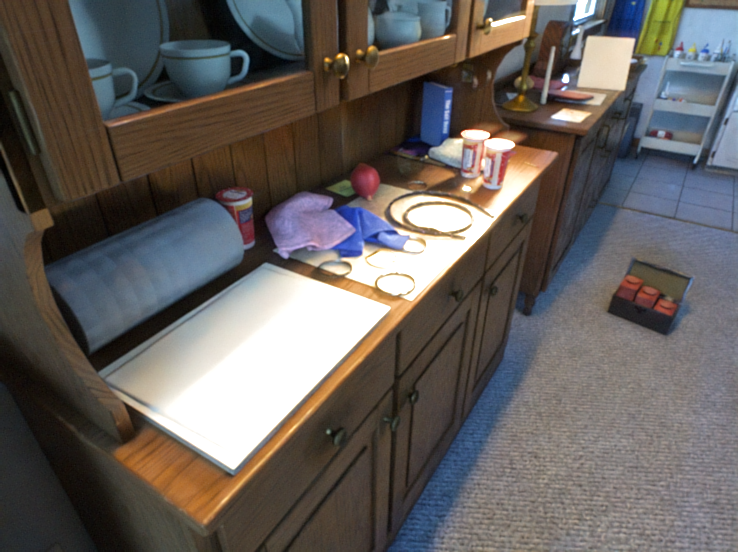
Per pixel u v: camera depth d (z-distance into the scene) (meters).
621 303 2.188
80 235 0.769
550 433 1.679
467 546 1.355
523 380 1.888
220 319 0.783
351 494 0.947
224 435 0.594
